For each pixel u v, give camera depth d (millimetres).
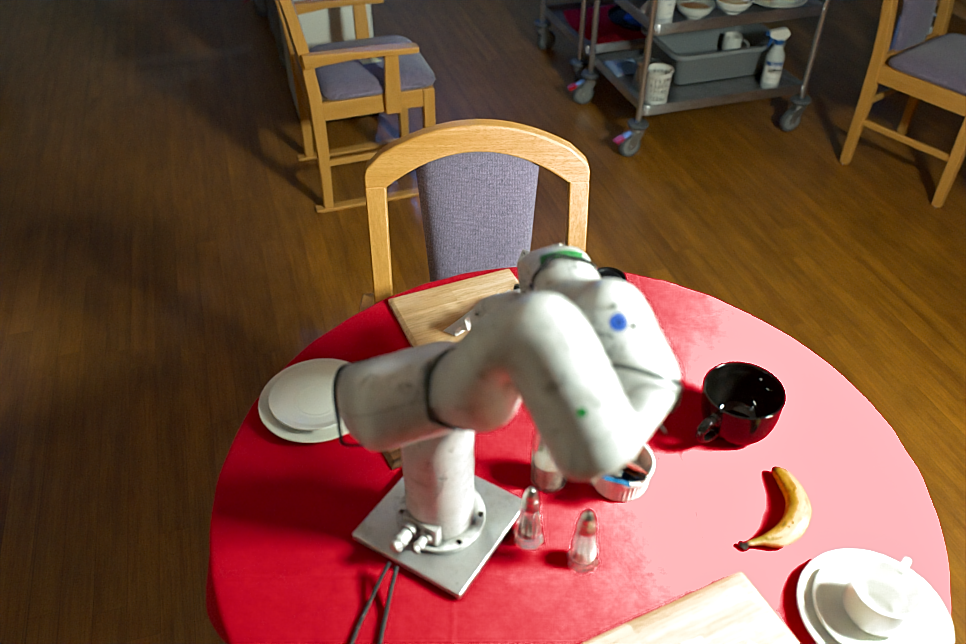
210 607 1173
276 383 1377
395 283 2851
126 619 1911
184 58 4250
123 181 3351
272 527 1194
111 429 2349
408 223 3126
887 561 1068
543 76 4092
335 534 1185
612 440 713
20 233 3075
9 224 3120
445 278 1768
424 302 1557
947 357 2574
